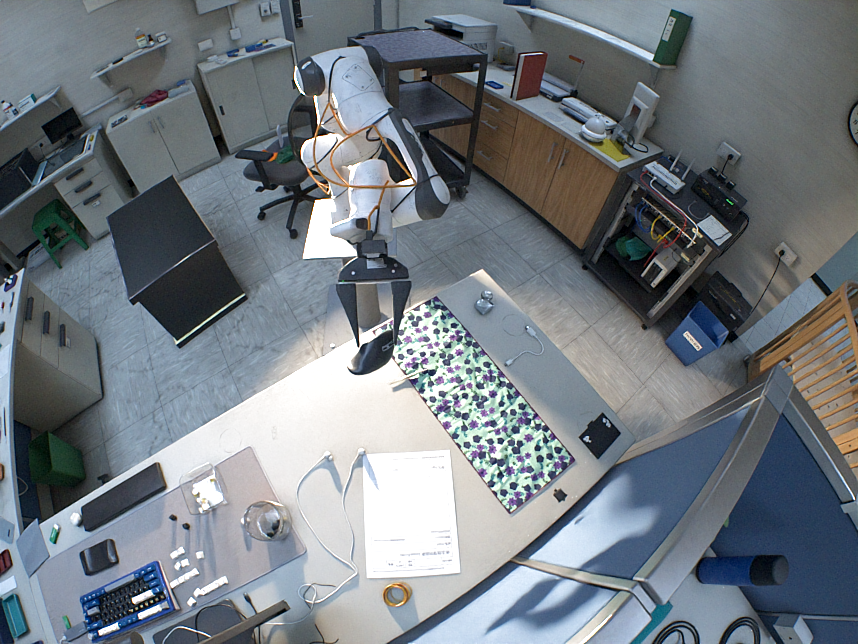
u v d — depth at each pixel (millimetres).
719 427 499
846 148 776
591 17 1525
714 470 391
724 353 1827
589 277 2091
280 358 1765
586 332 1883
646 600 299
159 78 2097
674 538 333
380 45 1559
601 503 695
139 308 1911
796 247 1236
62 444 1271
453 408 890
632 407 1654
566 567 517
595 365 1779
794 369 1252
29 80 1332
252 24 2216
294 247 2160
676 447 612
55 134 1735
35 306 1200
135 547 651
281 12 2262
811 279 2283
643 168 1493
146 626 549
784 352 1377
